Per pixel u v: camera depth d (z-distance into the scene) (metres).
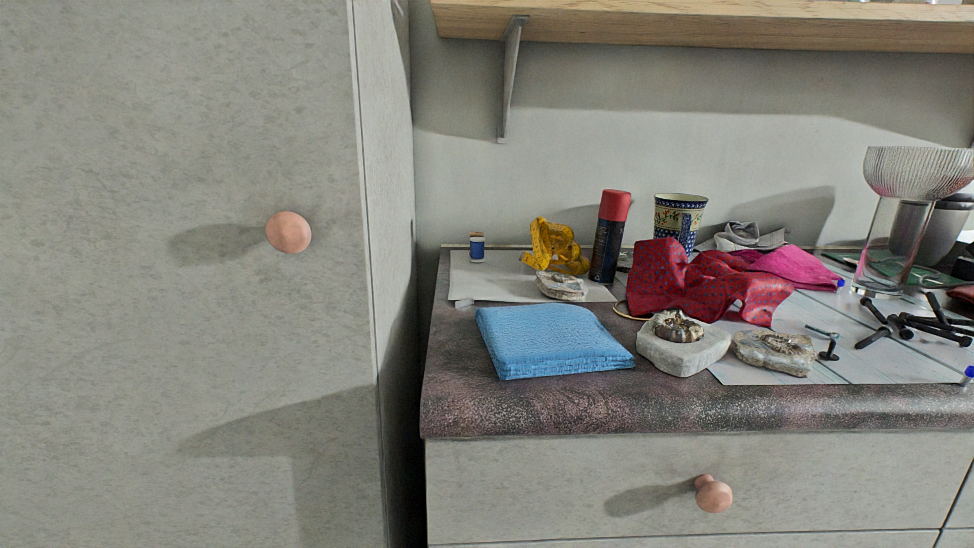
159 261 0.410
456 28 0.706
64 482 0.480
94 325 0.425
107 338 0.431
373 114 0.450
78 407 0.452
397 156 0.628
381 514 0.526
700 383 0.455
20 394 0.443
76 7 0.343
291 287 0.426
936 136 0.916
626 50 0.821
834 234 0.972
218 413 0.466
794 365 0.467
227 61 0.360
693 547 0.519
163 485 0.490
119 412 0.457
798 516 0.514
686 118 0.869
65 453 0.469
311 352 0.450
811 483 0.499
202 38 0.354
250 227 0.405
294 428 0.478
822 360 0.505
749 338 0.511
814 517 0.516
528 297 0.656
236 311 0.431
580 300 0.647
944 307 0.670
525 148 0.866
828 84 0.867
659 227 0.840
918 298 0.703
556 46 0.811
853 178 0.933
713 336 0.499
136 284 0.415
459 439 0.447
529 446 0.456
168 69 0.360
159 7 0.346
